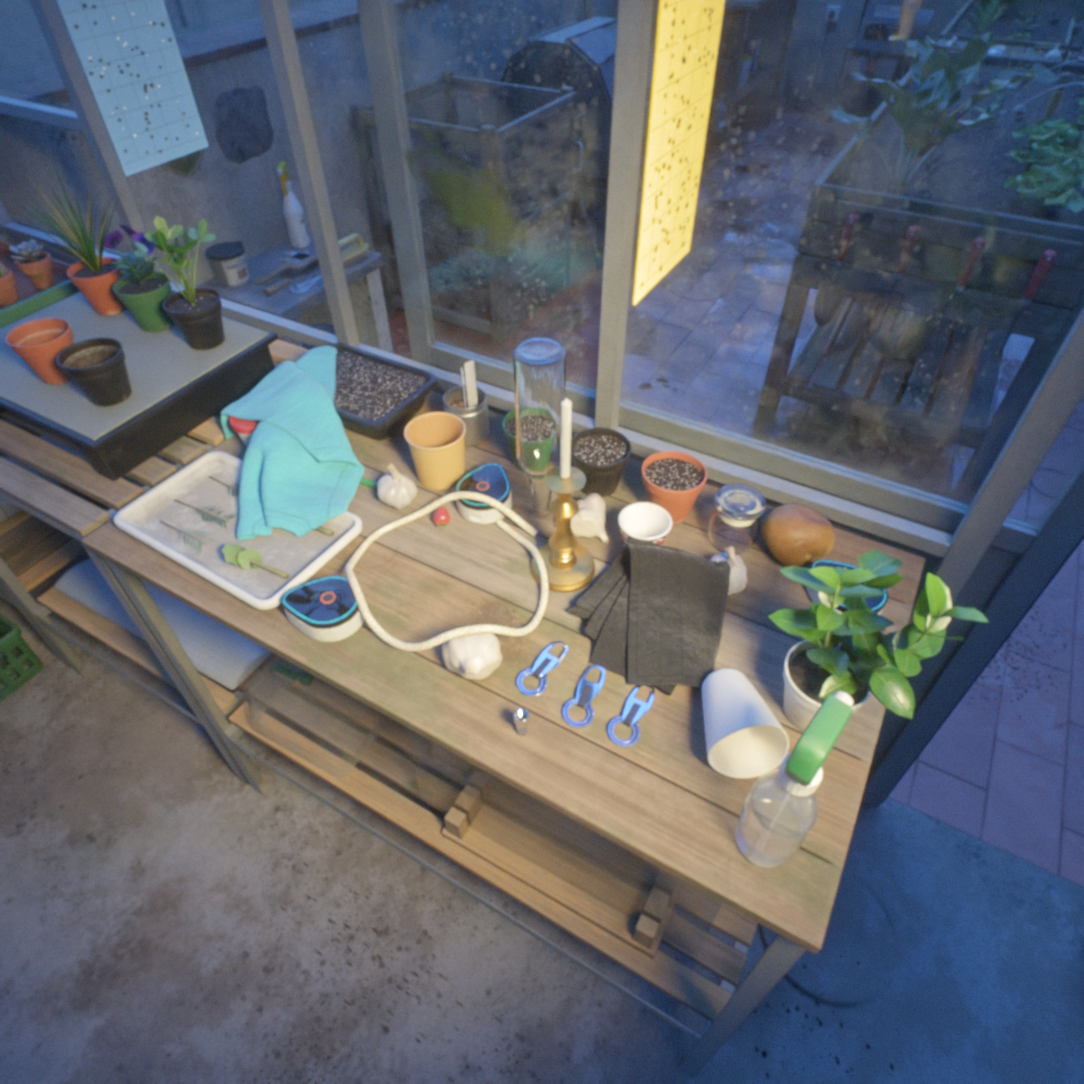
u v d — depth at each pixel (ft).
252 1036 4.138
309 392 3.686
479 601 3.037
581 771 2.489
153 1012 4.226
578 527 3.193
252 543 3.286
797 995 4.258
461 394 3.810
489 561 3.201
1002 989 4.271
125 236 6.789
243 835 4.963
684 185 1.606
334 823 5.017
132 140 2.198
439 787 4.305
